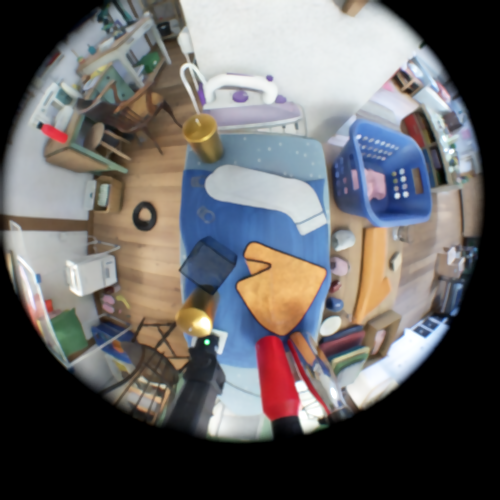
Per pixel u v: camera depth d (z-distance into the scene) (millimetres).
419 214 305
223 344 267
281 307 291
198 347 210
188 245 315
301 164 342
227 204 328
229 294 299
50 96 356
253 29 178
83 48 511
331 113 419
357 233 461
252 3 120
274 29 174
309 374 140
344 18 110
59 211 775
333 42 173
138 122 836
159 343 731
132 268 1149
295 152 347
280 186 328
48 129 382
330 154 505
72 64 504
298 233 318
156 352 635
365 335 368
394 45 109
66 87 425
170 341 1032
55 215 726
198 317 190
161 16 1206
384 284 415
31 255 416
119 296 1091
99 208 1134
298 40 192
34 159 468
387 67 174
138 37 761
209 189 329
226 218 324
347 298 423
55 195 729
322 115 439
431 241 1128
